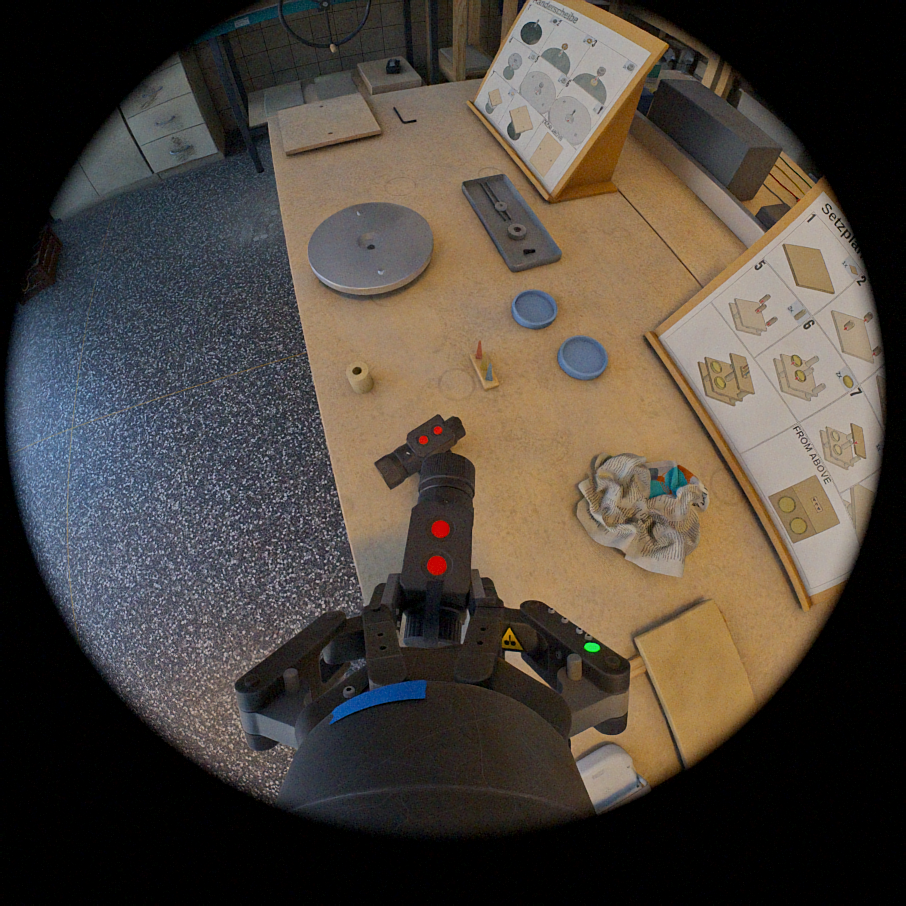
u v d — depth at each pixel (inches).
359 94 37.26
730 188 28.61
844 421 15.07
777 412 17.73
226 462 52.89
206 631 42.99
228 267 70.22
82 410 56.71
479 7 82.81
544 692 4.30
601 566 17.82
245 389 58.19
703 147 28.95
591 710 4.28
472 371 22.74
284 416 56.09
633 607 16.94
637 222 28.83
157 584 45.26
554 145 28.58
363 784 2.20
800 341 16.63
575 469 20.00
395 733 2.67
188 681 40.20
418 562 7.80
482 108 35.41
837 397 15.32
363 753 2.51
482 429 21.06
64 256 74.81
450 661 5.06
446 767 2.32
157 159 79.02
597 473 18.89
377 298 25.32
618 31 22.46
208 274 69.55
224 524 48.99
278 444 54.11
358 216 26.77
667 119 31.23
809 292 16.06
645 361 22.99
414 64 95.88
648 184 31.23
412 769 2.30
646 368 22.77
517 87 31.25
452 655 5.20
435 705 2.96
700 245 27.80
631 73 22.39
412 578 7.56
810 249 15.74
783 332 17.27
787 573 17.22
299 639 5.60
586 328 24.12
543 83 28.79
